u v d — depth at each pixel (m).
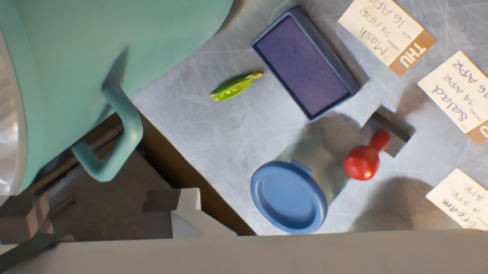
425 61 0.515
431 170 0.567
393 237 0.120
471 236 0.119
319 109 0.591
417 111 0.544
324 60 0.558
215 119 0.704
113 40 0.432
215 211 2.332
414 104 0.542
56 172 2.093
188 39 0.541
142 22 0.454
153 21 0.467
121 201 2.140
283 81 0.601
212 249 0.119
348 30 0.541
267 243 0.120
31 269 0.115
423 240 0.118
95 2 0.405
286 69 0.589
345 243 0.119
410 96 0.540
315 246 0.118
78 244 0.125
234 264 0.113
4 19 0.342
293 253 0.116
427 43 0.504
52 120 0.413
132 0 0.435
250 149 0.696
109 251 0.120
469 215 0.567
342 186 0.642
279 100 0.632
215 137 0.720
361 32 0.535
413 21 0.502
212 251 0.118
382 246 0.117
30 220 0.162
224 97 0.662
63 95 0.409
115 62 0.446
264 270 0.111
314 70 0.570
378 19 0.519
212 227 0.145
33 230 0.164
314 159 0.646
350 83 0.557
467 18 0.476
